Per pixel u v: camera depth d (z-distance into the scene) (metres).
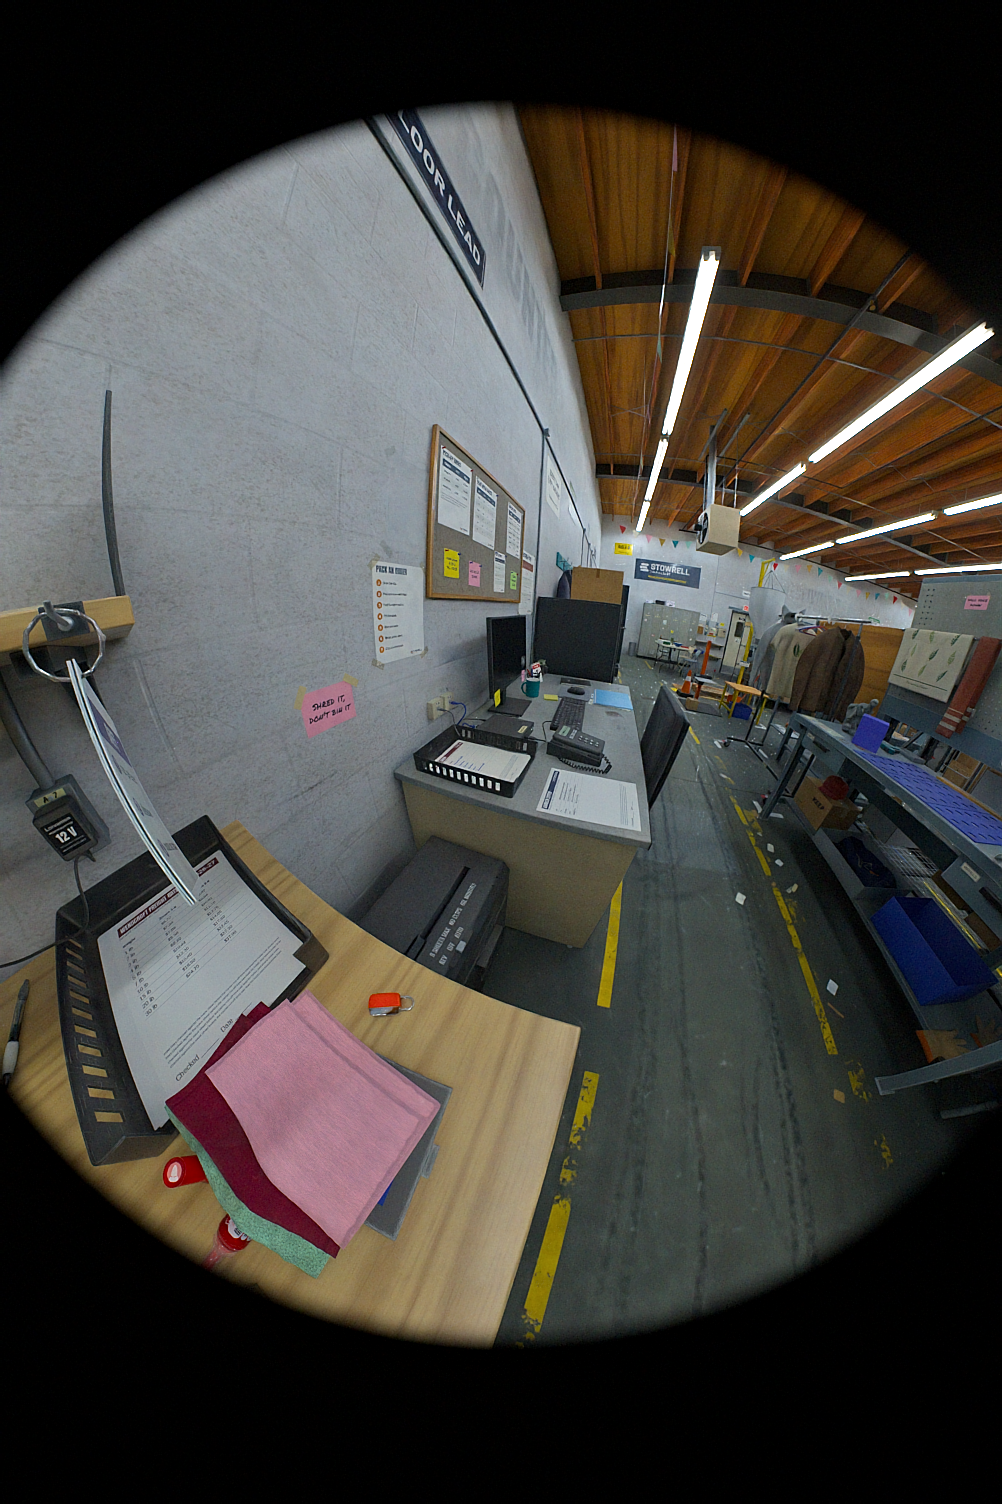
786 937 0.781
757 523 4.830
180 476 0.164
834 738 0.955
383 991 0.191
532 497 1.461
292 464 0.305
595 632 1.914
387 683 0.740
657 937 0.935
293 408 0.250
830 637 1.229
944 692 0.544
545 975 0.822
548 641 2.065
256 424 0.216
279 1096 0.077
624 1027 0.615
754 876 1.146
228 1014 0.119
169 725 0.247
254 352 0.144
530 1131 0.093
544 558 1.974
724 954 0.798
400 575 0.676
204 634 0.277
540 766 0.885
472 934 0.531
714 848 1.386
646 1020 0.626
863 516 2.302
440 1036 0.161
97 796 0.151
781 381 1.149
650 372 1.720
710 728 3.193
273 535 0.334
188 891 0.077
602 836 0.625
